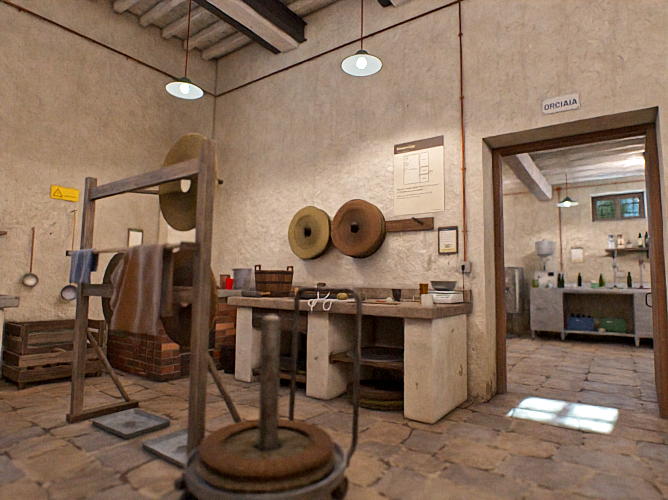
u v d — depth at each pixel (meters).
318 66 4.590
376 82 4.110
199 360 1.899
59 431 2.455
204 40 5.107
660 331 2.884
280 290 3.948
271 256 4.775
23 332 3.371
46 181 3.937
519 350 5.802
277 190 4.809
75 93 4.182
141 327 1.997
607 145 5.372
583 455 2.226
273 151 4.902
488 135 3.401
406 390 2.841
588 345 6.315
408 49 3.921
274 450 1.630
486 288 3.360
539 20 3.230
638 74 2.808
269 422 1.664
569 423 2.742
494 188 3.666
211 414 2.854
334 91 4.424
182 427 2.587
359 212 3.872
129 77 4.667
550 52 3.163
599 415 2.914
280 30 4.547
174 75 5.160
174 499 1.726
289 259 4.606
